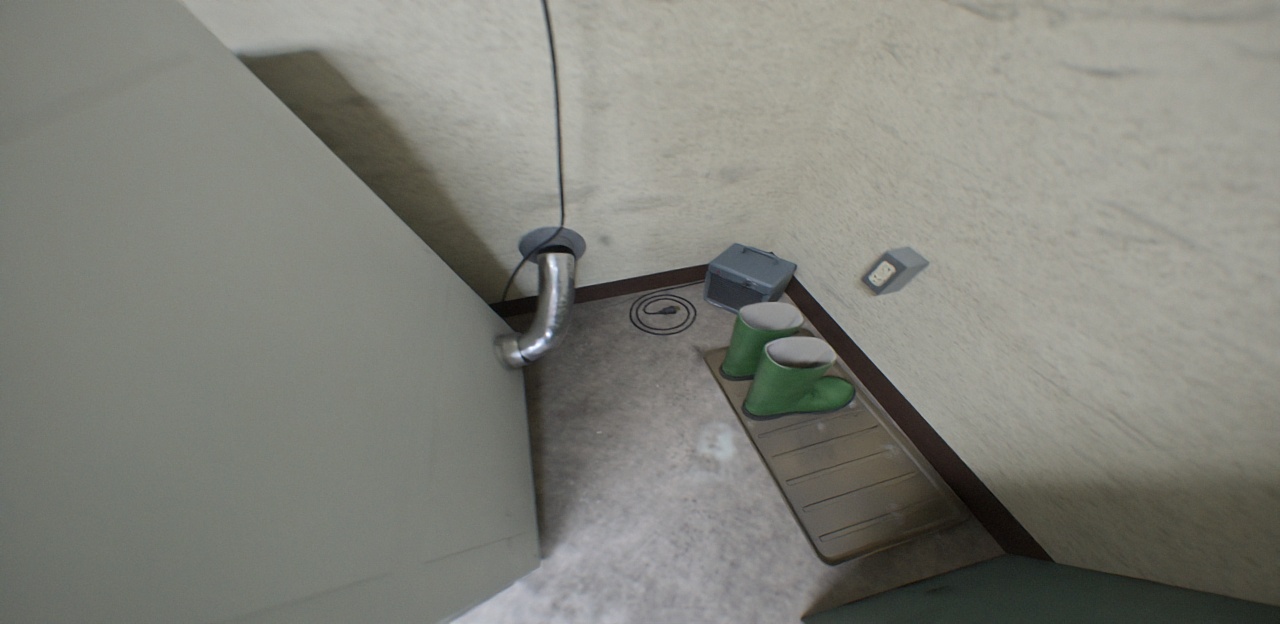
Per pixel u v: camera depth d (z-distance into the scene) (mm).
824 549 681
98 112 236
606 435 857
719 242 1044
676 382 946
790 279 989
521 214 779
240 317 280
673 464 804
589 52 533
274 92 489
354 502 324
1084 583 499
